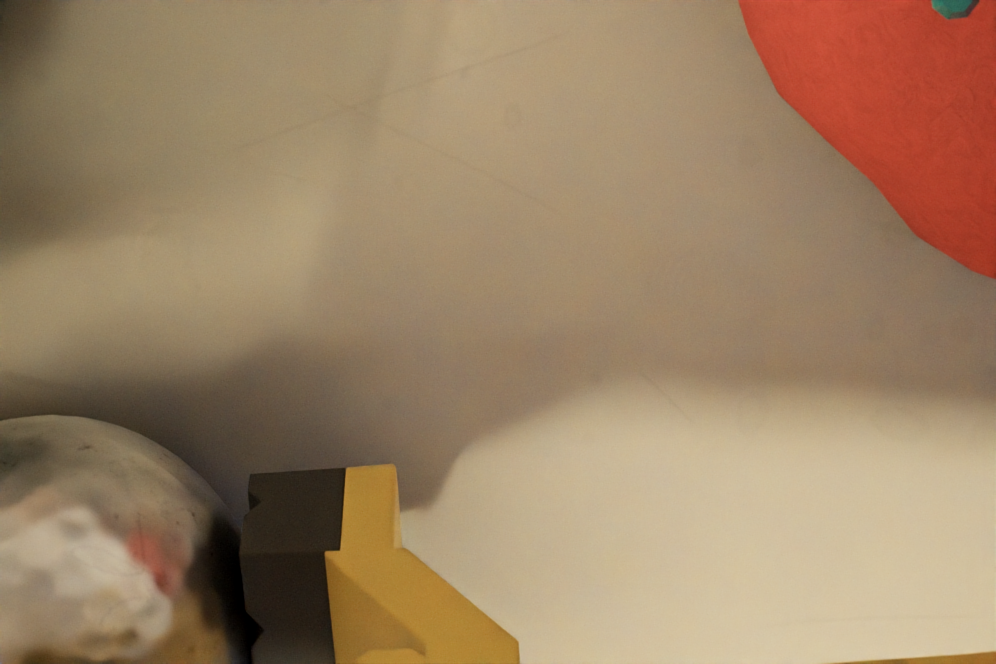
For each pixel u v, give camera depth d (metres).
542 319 0.204
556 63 0.197
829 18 0.161
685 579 0.209
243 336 0.208
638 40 0.196
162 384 0.210
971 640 0.207
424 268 0.204
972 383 0.200
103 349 0.210
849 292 0.200
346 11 0.198
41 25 0.202
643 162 0.199
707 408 0.204
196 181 0.204
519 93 0.198
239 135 0.202
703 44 0.195
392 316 0.206
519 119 0.199
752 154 0.197
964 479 0.203
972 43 0.156
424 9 0.197
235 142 0.203
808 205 0.198
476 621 0.170
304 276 0.205
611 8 0.195
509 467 0.208
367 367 0.207
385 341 0.206
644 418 0.205
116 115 0.203
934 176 0.164
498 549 0.211
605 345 0.204
